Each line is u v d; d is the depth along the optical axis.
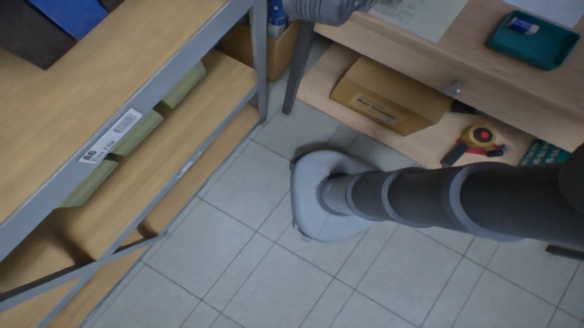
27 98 0.392
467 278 1.225
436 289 1.215
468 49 0.497
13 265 0.737
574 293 1.212
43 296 0.719
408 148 1.164
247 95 0.856
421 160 1.151
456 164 1.147
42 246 0.748
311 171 1.081
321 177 1.075
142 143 0.815
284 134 1.386
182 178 1.216
